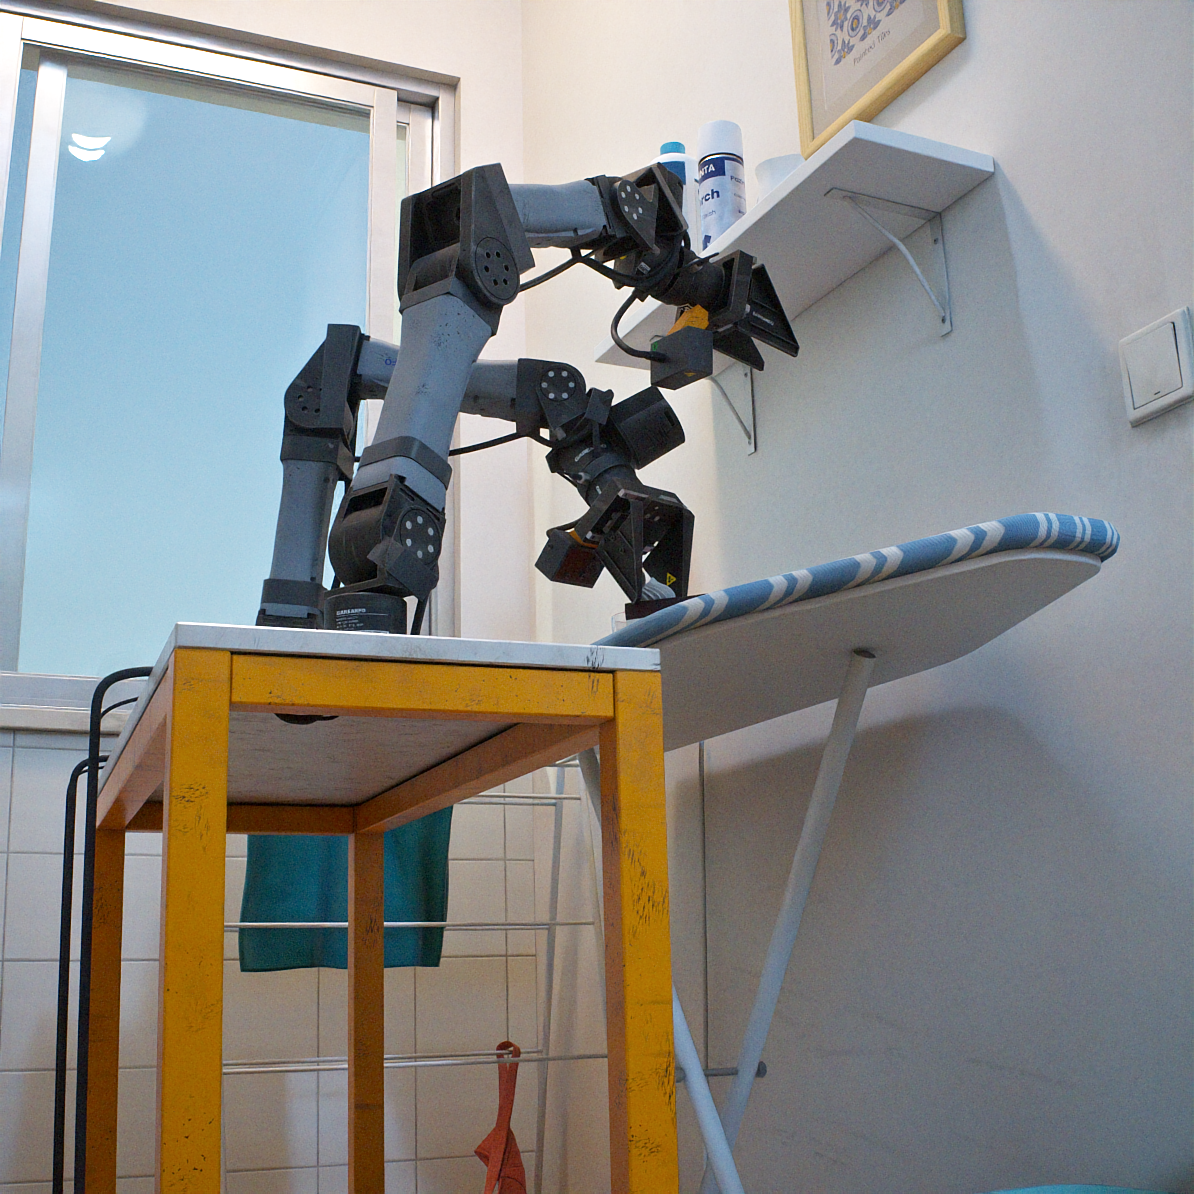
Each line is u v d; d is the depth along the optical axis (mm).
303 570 1549
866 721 1653
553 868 2280
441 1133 2288
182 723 892
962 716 1504
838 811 1687
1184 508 1257
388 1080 2273
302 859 2009
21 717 2147
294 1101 2207
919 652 1415
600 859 2232
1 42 2422
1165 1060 1224
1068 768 1360
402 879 2063
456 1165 2287
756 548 1896
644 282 1511
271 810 1669
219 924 873
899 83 1658
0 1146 2022
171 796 880
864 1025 1609
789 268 1719
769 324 1588
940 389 1577
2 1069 2047
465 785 1315
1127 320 1334
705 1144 1440
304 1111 2210
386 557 1116
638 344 1916
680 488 2095
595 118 2470
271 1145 2178
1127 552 1314
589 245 1487
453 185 1297
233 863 2250
